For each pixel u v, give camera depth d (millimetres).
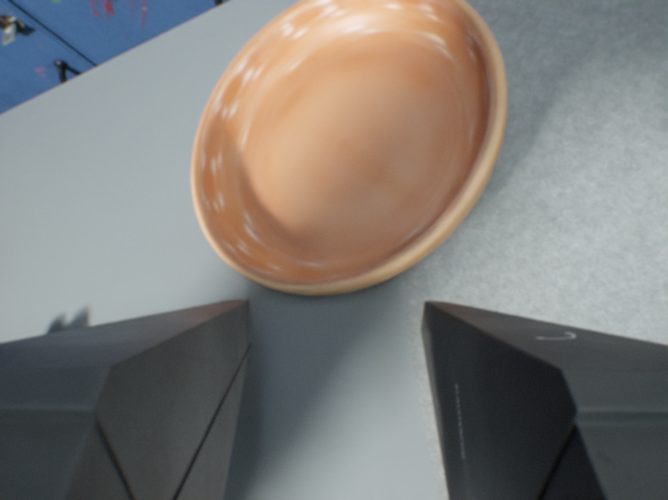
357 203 256
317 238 263
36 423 54
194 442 90
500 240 233
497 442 79
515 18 261
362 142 264
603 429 54
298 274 252
